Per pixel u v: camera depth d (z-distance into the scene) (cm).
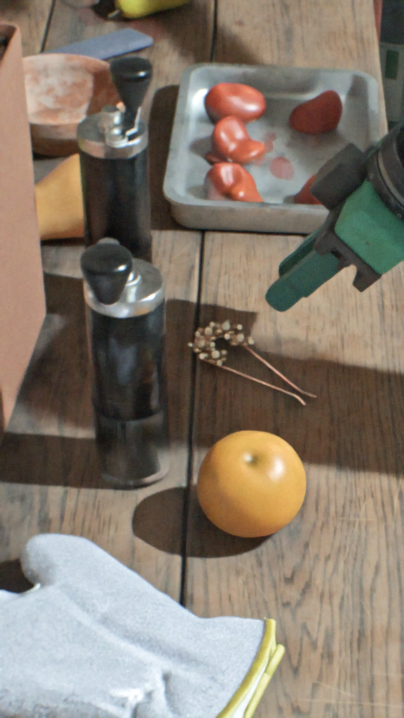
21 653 90.1
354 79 148.3
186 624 93.7
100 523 103.9
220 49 156.8
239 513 99.7
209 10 163.4
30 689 88.5
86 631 92.1
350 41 160.1
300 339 120.8
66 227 126.4
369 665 95.9
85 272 93.3
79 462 108.3
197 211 129.9
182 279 125.9
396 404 115.5
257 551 102.8
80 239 129.3
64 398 113.5
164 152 140.9
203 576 100.8
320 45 159.0
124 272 93.4
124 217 114.9
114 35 156.2
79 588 94.8
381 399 115.9
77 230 126.8
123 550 102.1
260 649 92.7
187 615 94.3
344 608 99.4
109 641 91.6
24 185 110.5
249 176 134.1
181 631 93.2
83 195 114.9
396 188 103.8
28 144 110.8
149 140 142.3
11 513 104.0
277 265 128.3
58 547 97.7
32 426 110.9
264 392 115.6
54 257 127.1
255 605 99.1
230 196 132.3
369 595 100.5
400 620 99.0
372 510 106.6
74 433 110.6
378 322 123.2
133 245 116.8
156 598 94.8
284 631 97.6
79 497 105.7
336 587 100.8
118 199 113.8
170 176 131.8
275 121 145.7
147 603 94.5
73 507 104.9
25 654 90.1
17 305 110.9
